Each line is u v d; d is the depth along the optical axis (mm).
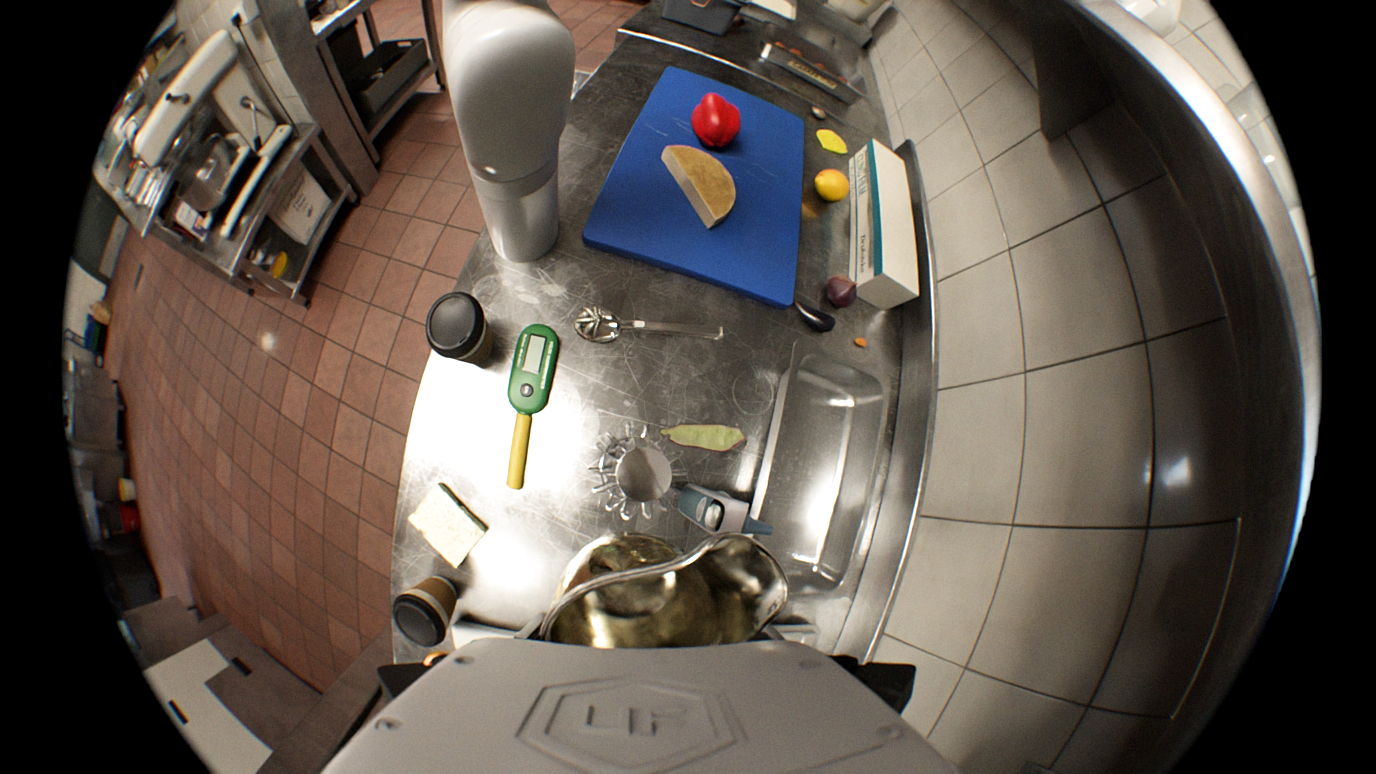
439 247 1170
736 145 541
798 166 575
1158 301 129
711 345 481
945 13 477
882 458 536
